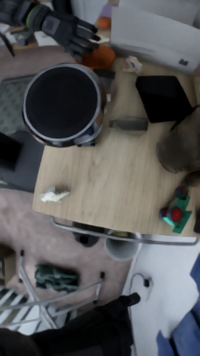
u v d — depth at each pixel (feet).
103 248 3.730
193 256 1.387
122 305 0.333
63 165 1.118
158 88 1.094
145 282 2.235
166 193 1.072
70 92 0.336
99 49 1.139
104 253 3.709
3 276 3.030
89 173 1.106
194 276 1.014
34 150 3.283
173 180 1.083
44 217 3.875
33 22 0.534
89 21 4.024
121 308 0.325
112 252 2.958
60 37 0.628
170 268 1.788
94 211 1.068
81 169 1.111
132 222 1.050
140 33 0.884
